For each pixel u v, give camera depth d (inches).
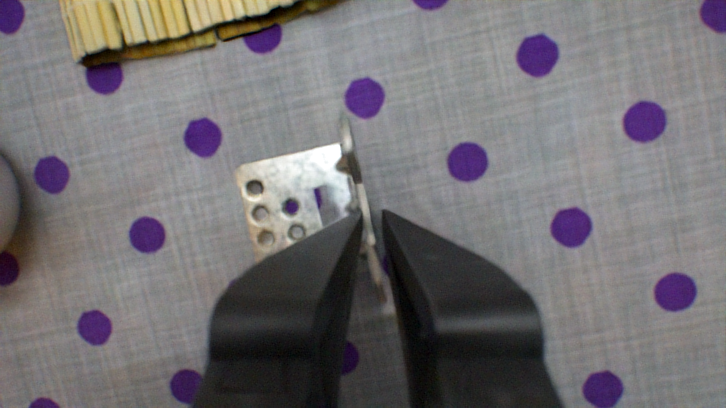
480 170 6.12
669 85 5.85
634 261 6.08
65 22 6.05
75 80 6.40
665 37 5.80
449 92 6.05
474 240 6.21
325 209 6.31
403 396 6.48
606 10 5.82
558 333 6.24
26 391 6.90
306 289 3.07
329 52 6.11
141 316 6.65
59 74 6.41
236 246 6.45
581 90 5.93
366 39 6.06
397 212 6.25
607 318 6.18
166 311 6.62
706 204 5.95
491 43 5.95
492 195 6.13
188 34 6.02
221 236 6.46
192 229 6.48
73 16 5.88
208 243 6.48
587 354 6.24
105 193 6.52
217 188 6.40
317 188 6.29
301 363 2.77
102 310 6.69
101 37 5.81
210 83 6.27
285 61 6.17
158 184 6.45
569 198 6.07
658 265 6.06
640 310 6.14
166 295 6.60
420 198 6.21
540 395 2.52
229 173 6.36
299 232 6.37
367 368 6.48
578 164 6.02
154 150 6.41
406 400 6.49
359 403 6.54
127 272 6.61
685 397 6.20
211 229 6.46
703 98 5.83
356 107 6.15
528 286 6.21
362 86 6.12
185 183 6.42
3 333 6.84
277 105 6.23
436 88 6.06
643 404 6.25
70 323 6.74
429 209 6.21
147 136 6.40
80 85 6.40
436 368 2.80
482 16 5.93
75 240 6.62
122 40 6.04
